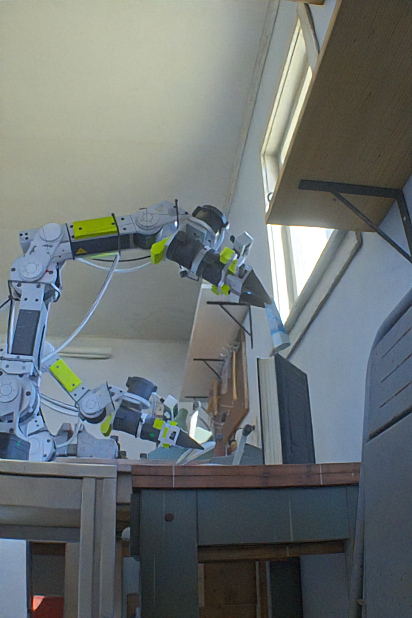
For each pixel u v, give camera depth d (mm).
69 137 2450
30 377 879
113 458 1625
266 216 954
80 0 1809
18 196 2816
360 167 828
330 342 1232
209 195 2889
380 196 888
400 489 590
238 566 1750
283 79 1723
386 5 568
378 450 673
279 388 984
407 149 790
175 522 786
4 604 2006
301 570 1352
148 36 1976
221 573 1728
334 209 926
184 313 4146
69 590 1362
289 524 807
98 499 591
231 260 929
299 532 803
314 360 1348
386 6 569
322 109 718
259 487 825
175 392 4358
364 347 1030
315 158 809
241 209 2561
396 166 825
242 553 812
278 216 941
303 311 1418
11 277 900
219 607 1663
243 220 2494
